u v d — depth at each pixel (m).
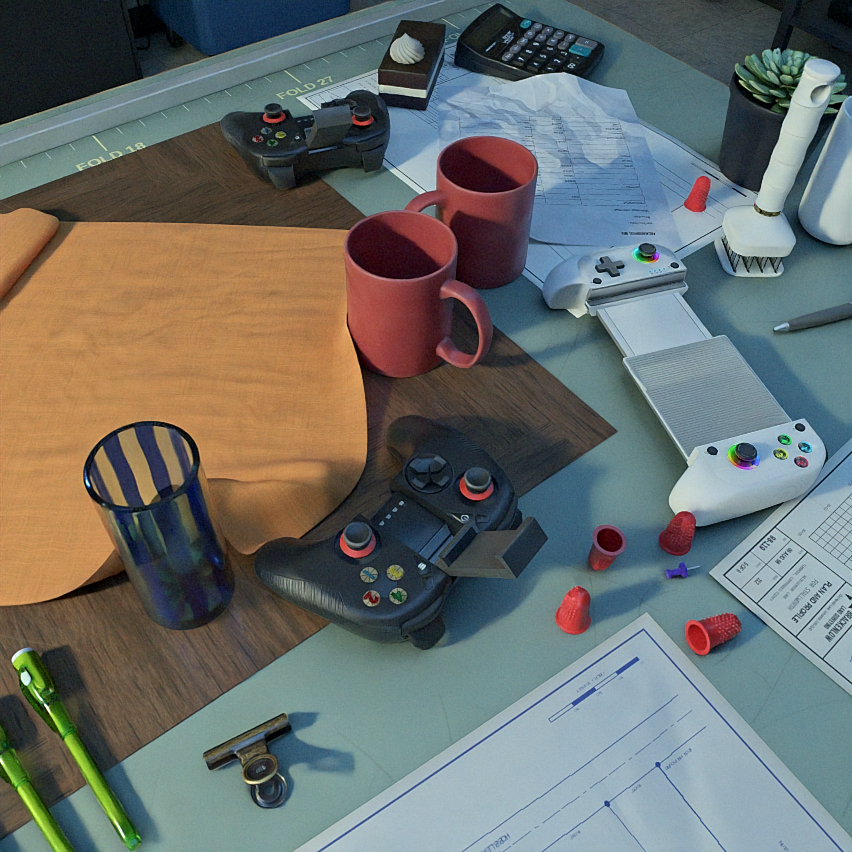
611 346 0.682
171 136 0.856
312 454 0.599
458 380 0.652
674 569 0.546
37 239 0.721
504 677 0.502
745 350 0.685
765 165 0.798
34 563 0.536
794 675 0.508
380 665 0.504
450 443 0.563
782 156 0.671
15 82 2.300
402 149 0.851
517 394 0.645
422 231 0.635
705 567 0.554
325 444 0.605
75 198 0.784
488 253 0.690
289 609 0.525
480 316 0.593
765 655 0.516
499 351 0.673
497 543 0.487
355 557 0.514
